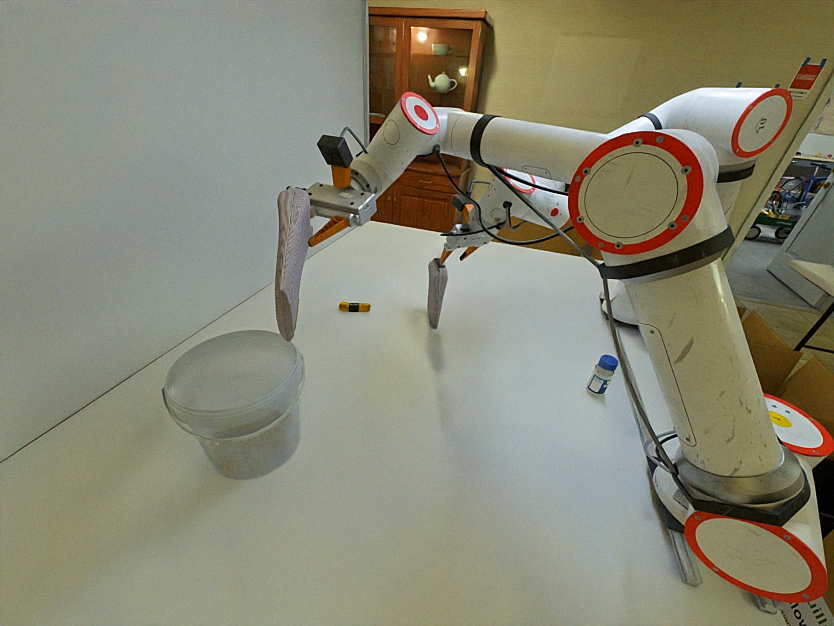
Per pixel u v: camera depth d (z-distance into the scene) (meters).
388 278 1.276
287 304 0.394
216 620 0.441
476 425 0.733
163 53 0.699
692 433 0.396
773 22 2.295
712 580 0.520
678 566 0.529
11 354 0.575
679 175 0.306
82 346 0.673
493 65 2.875
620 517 0.590
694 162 0.296
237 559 0.498
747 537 0.380
